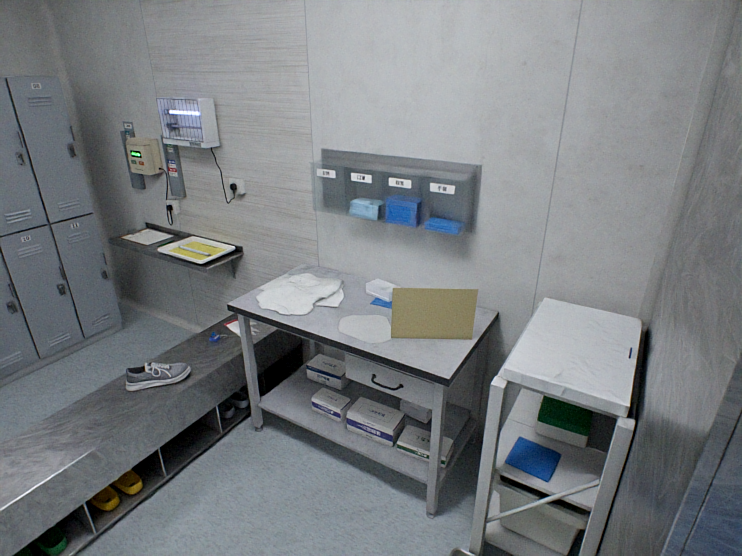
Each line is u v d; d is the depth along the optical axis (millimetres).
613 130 1667
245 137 2603
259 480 2265
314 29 2140
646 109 1593
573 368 1507
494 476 1800
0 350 2849
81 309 3230
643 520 811
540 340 1661
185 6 2488
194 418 2297
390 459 2141
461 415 2410
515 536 1860
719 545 562
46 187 2875
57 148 2881
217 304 3320
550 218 1895
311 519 2069
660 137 1601
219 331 2676
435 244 2218
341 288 2328
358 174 2147
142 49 2779
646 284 1795
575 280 1933
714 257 765
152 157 3000
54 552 1844
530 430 1872
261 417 2550
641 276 1794
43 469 1758
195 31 2514
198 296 3408
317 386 2632
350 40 2067
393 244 2343
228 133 2660
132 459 2030
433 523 2049
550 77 1711
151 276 3647
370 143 2203
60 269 3038
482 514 1742
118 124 3166
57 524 1991
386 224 2322
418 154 2096
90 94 3210
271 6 2214
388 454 2169
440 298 1856
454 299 1858
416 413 2372
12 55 2999
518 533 1866
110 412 2050
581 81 1664
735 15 1389
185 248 2977
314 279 2454
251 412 2526
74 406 2086
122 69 2940
